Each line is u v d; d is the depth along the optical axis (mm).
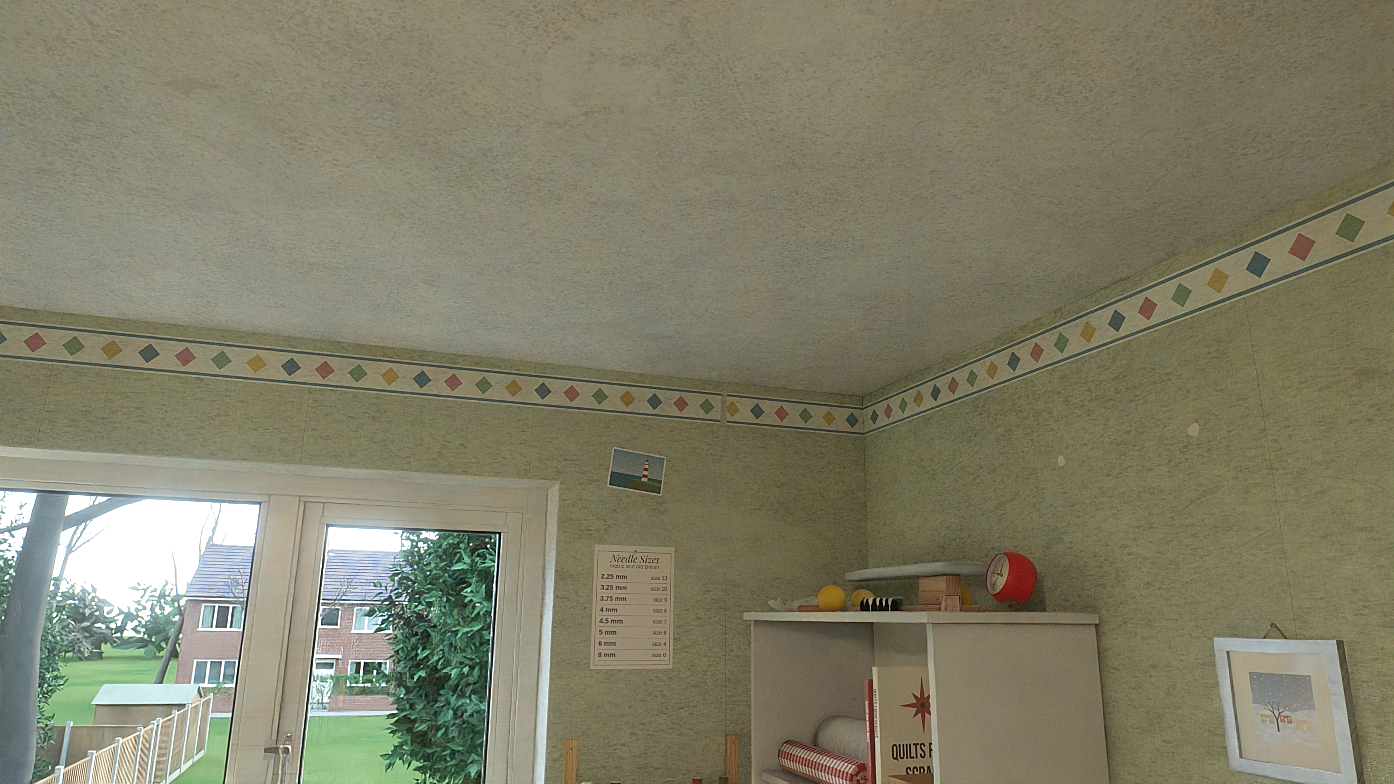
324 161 1260
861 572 2024
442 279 1703
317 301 1831
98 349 1919
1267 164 1232
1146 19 938
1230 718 1342
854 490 2479
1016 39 976
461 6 934
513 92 1089
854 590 2404
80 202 1390
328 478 2157
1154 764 1484
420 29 971
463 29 971
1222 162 1229
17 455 1922
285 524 2100
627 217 1430
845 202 1369
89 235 1514
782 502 2394
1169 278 1557
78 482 1973
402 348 2147
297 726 2020
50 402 1863
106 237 1522
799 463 2440
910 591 2231
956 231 1465
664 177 1298
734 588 2288
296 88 1083
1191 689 1431
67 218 1448
